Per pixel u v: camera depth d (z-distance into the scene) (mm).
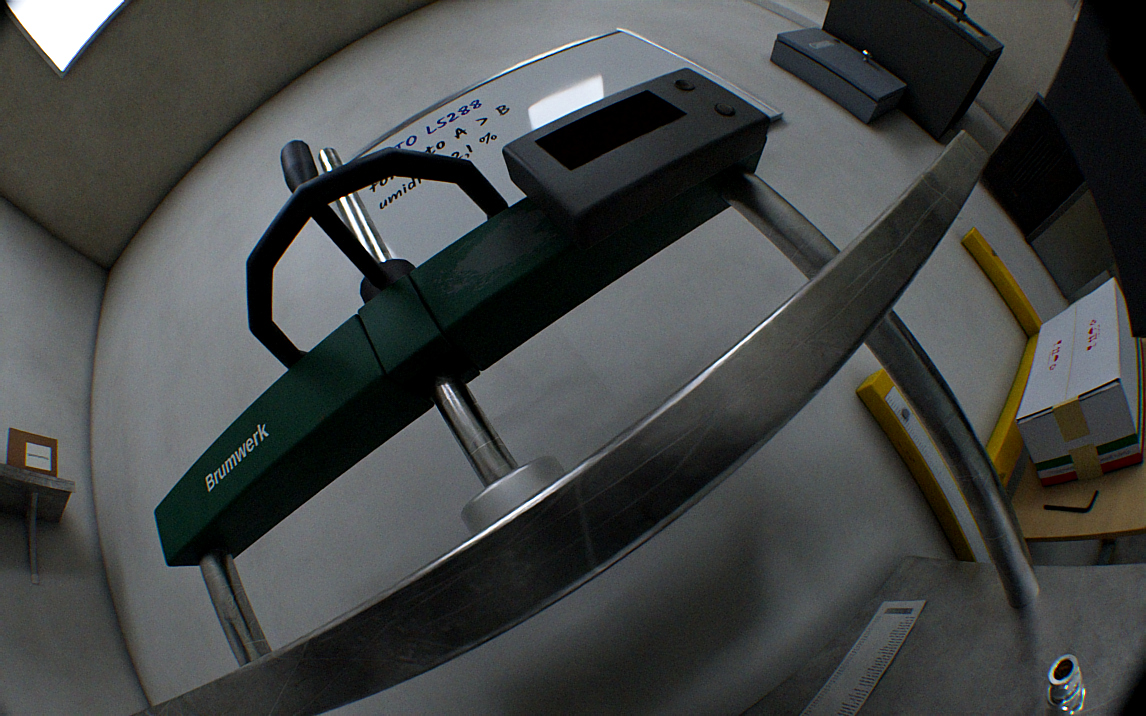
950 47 351
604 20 841
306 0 808
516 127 671
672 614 398
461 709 384
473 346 257
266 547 486
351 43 1089
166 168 928
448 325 225
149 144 790
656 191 212
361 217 308
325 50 1046
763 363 64
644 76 691
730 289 518
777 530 410
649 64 708
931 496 362
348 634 57
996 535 151
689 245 549
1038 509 223
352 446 260
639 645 391
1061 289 392
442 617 57
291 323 613
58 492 388
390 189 663
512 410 505
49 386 529
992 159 442
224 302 674
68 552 403
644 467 61
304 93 978
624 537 58
